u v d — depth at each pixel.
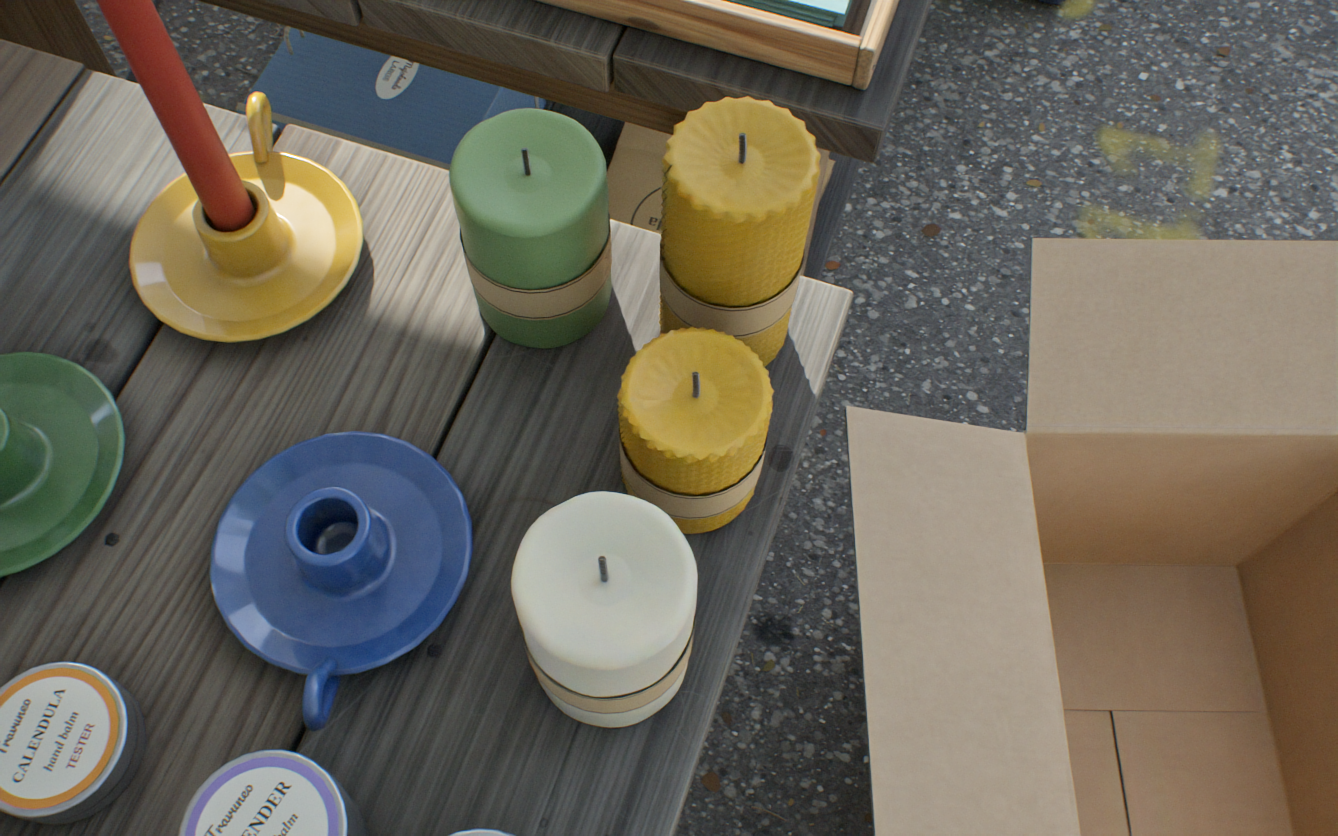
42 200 0.634
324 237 0.615
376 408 0.582
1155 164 1.593
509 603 0.539
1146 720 1.268
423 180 0.641
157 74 0.488
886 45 0.630
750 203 0.472
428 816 0.498
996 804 0.887
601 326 0.602
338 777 0.505
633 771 0.507
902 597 0.938
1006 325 1.484
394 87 1.178
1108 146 1.606
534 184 0.524
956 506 0.989
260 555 0.540
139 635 0.532
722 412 0.491
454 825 0.497
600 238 0.545
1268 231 1.546
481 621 0.535
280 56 1.195
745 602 0.539
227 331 0.586
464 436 0.575
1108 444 1.067
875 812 0.857
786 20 0.598
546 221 0.510
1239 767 1.247
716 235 0.482
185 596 0.540
